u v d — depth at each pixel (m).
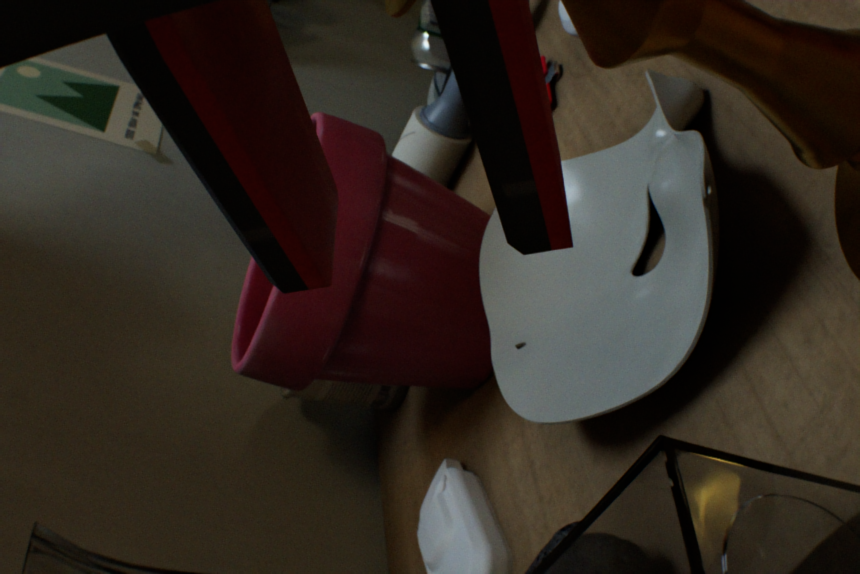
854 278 0.262
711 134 0.363
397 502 0.578
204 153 0.112
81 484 0.522
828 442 0.252
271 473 0.604
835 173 0.283
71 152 0.823
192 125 0.108
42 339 0.608
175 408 0.615
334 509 0.601
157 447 0.577
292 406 0.670
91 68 0.985
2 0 0.078
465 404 0.524
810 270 0.283
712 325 0.327
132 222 0.774
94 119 0.890
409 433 0.596
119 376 0.615
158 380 0.630
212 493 0.566
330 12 1.525
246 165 0.115
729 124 0.353
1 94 0.852
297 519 0.580
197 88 0.103
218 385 0.654
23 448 0.522
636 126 0.428
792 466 0.263
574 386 0.359
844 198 0.256
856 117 0.199
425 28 0.901
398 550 0.551
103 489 0.527
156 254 0.751
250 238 0.128
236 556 0.532
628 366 0.344
